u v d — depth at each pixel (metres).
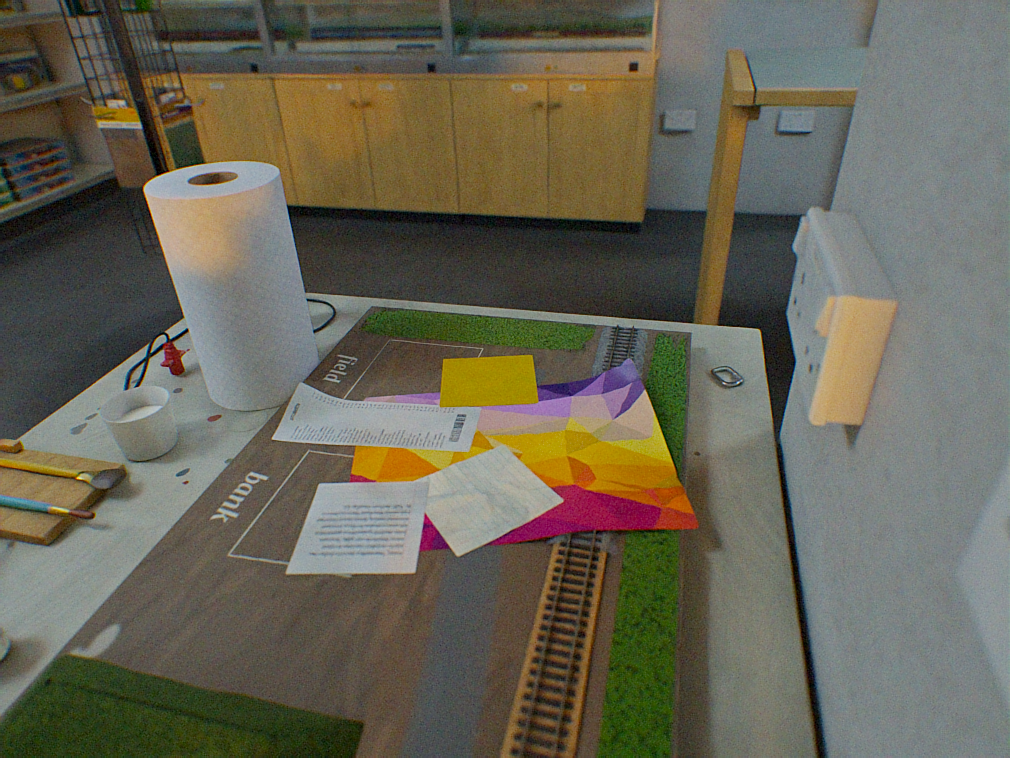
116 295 2.933
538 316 0.888
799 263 0.499
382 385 0.718
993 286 0.262
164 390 0.674
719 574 0.519
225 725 0.376
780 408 2.051
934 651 0.280
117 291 2.968
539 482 0.574
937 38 0.352
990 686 0.234
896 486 0.342
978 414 0.263
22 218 3.645
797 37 3.040
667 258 3.037
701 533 0.555
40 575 0.546
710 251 1.778
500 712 0.408
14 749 0.368
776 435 1.942
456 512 0.551
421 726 0.403
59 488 0.617
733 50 1.984
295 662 0.442
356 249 3.275
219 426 0.708
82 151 4.303
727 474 0.615
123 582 0.505
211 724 0.376
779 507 0.577
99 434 0.705
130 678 0.418
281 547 0.528
